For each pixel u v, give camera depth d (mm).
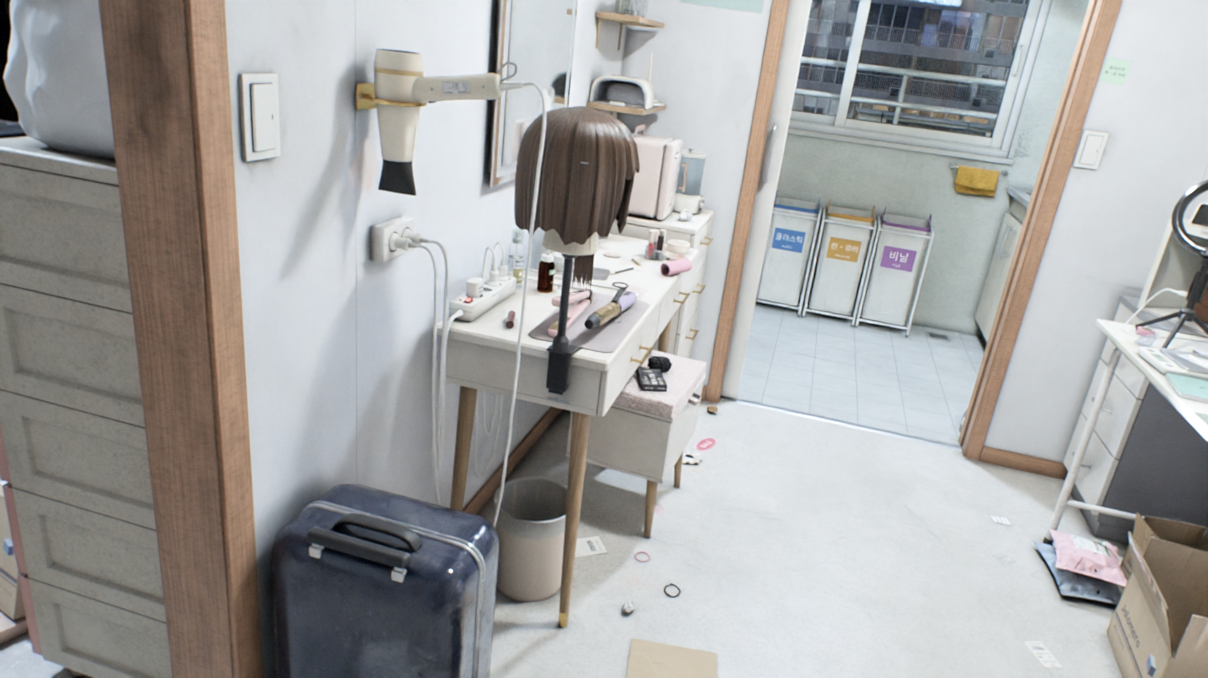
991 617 2144
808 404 3346
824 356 3921
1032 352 2855
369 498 1409
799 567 2258
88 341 1299
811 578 2216
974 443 3005
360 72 1346
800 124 4457
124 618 1484
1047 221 2698
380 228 1466
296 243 1269
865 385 3622
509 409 2453
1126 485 2516
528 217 1468
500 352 1714
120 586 1467
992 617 2145
